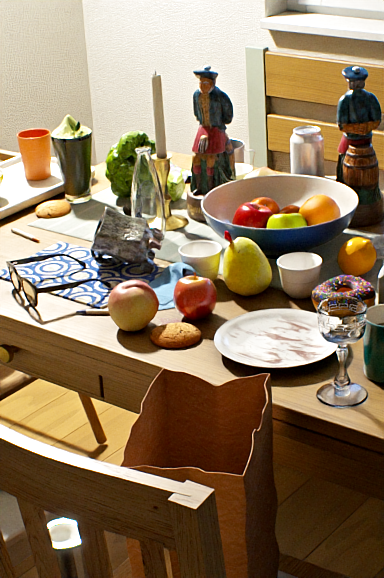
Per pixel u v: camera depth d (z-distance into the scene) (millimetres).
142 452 1541
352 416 1615
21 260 2091
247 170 2442
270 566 1651
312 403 1654
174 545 1209
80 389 2021
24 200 2423
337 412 1627
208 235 2256
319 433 1633
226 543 1440
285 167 3160
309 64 2957
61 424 3107
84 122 3521
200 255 2079
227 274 1970
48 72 3353
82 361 1899
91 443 3011
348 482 1708
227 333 1841
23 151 2548
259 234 2020
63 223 2360
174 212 2381
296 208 2171
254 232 2021
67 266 2149
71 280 2089
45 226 2350
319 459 1728
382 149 2915
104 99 3486
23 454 1277
